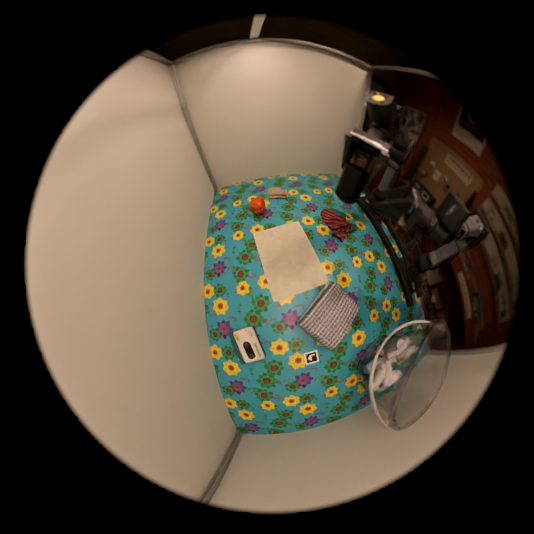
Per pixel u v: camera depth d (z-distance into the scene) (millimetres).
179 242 335
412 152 475
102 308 57
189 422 83
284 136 475
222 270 479
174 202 305
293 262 472
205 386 225
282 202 612
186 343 251
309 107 292
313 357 328
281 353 345
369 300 384
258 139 477
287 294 426
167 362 156
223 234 552
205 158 499
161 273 237
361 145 154
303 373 306
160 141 156
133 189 128
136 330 117
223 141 439
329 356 323
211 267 488
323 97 216
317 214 565
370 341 318
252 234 537
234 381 301
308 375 301
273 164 654
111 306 77
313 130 434
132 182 118
